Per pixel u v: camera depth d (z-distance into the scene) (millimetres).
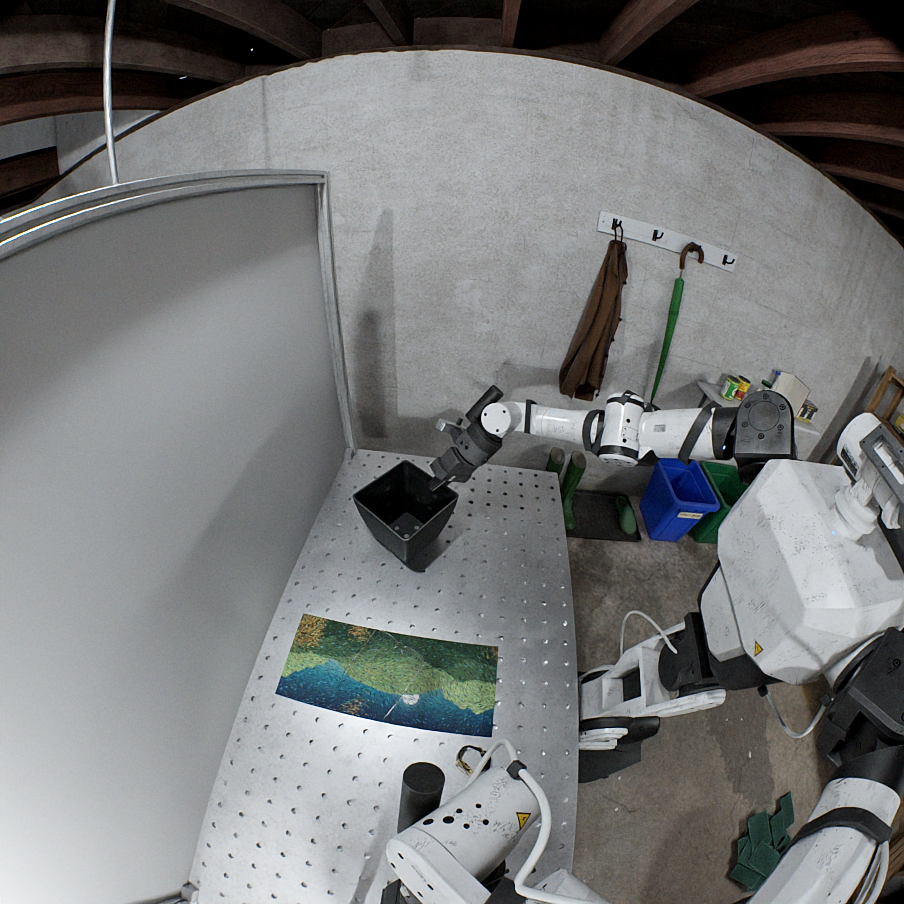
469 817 176
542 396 1776
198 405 458
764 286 1106
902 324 808
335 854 387
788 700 1040
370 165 1107
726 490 1876
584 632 1499
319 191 635
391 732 584
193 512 471
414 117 954
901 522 132
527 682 665
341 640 724
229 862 329
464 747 546
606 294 1229
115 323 279
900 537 180
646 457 575
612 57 607
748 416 394
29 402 189
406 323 1603
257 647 675
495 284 1419
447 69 796
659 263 1203
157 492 392
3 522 166
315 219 677
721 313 1270
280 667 664
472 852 149
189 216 336
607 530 1950
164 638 396
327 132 1005
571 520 1936
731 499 1814
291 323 692
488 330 1575
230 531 575
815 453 1632
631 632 1481
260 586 691
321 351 870
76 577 255
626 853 727
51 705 182
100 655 274
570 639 735
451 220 1249
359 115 953
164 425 393
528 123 922
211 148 1009
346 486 1076
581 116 857
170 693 391
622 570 1749
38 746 143
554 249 1269
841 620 169
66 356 224
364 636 735
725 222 983
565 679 665
